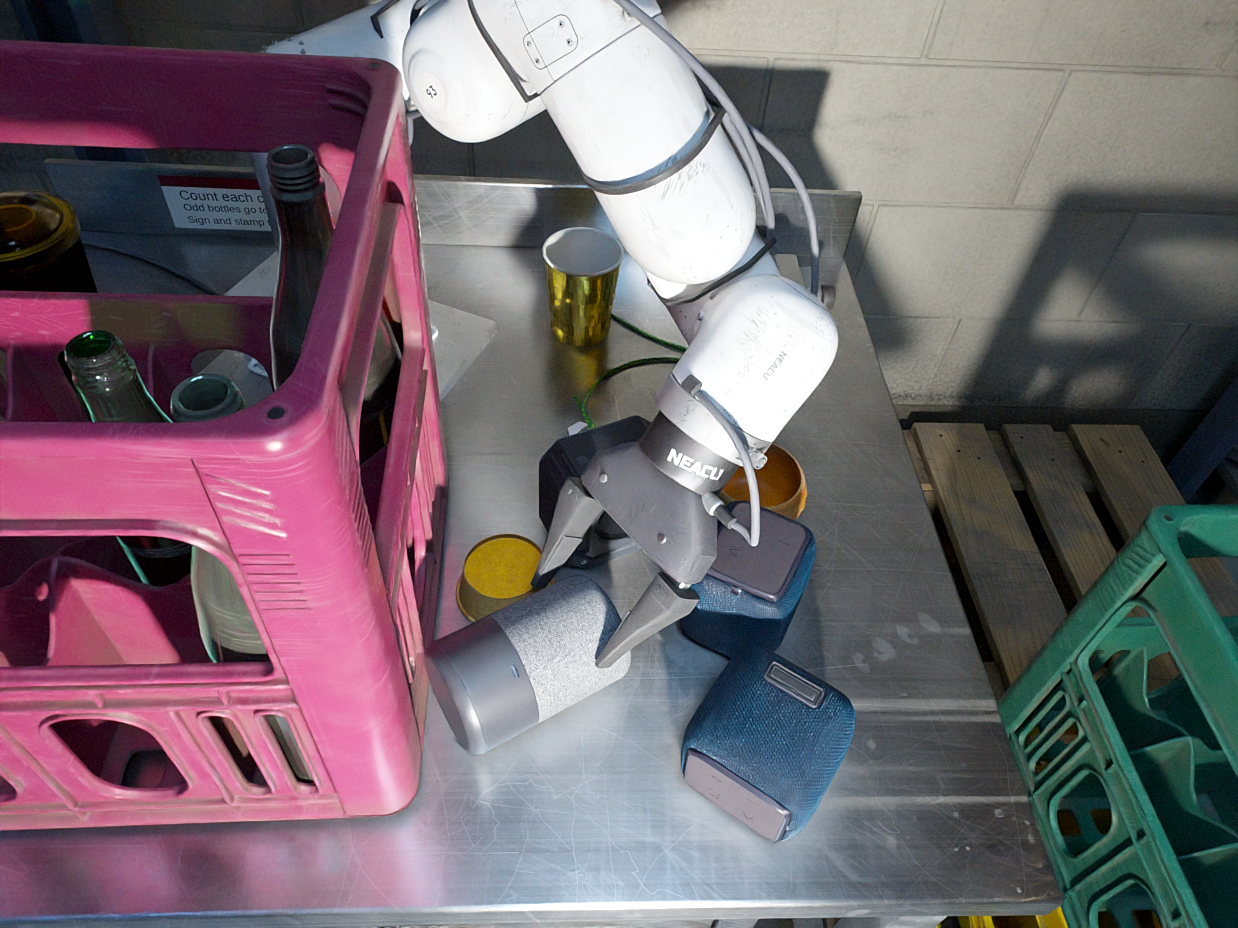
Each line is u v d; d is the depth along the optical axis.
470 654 0.570
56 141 0.528
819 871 0.573
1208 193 1.517
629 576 0.715
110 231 0.972
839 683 0.663
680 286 0.584
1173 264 1.623
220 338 0.643
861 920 0.771
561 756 0.613
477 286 0.952
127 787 0.540
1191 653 0.692
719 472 0.550
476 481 0.772
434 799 0.588
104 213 0.956
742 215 0.491
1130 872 0.764
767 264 0.583
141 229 0.971
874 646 0.686
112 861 0.552
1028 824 0.602
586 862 0.568
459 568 0.711
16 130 0.523
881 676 0.669
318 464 0.334
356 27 0.673
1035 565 1.578
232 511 0.337
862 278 1.621
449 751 0.610
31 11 1.102
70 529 0.345
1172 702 0.983
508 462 0.789
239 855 0.558
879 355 1.762
